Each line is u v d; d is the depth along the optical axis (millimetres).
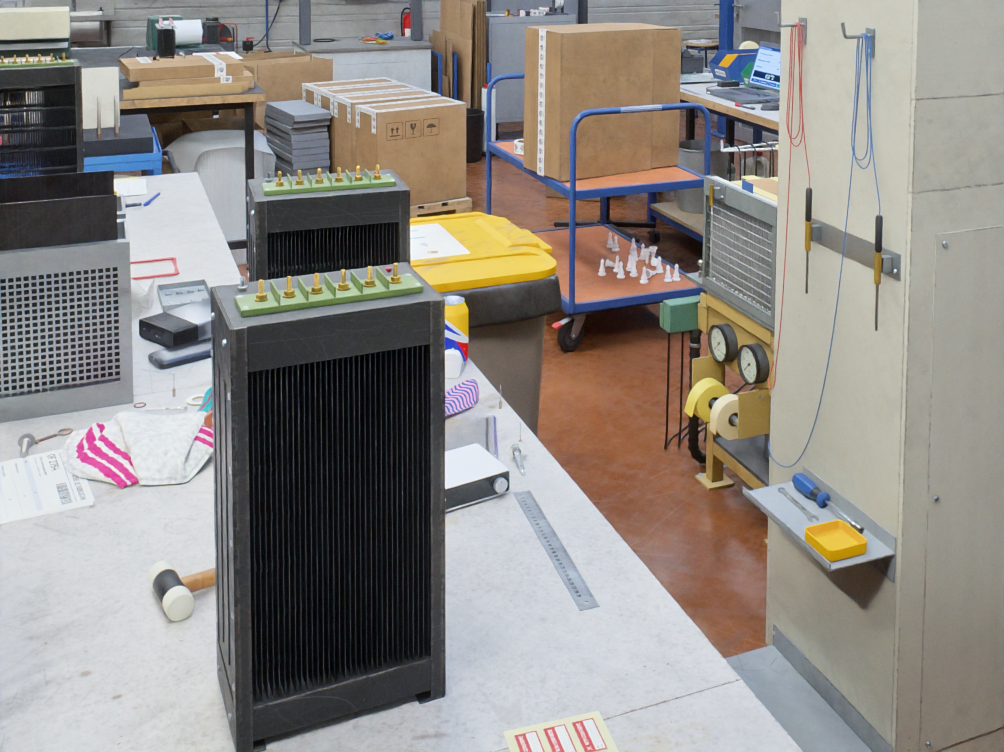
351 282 1330
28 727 1283
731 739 1273
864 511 2283
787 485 2449
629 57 4809
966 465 2225
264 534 1248
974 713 2281
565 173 4674
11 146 3202
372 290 1303
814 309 2426
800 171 2462
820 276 2403
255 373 1238
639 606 1515
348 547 1288
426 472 1322
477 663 1398
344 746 1258
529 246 2695
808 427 2457
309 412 1254
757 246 3232
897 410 2182
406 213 1806
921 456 2183
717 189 3391
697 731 1285
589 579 1575
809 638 2471
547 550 1643
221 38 9737
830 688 2399
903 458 2169
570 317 4634
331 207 1766
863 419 2279
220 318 1264
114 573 1580
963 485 2226
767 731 1286
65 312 2083
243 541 1224
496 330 2569
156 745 1257
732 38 9032
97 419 2053
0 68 3100
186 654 1410
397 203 1802
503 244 2696
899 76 2154
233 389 1208
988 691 2292
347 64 8143
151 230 3251
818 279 2410
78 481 1826
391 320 1279
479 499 1771
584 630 1464
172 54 5983
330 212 1766
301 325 1236
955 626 2244
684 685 1361
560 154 4655
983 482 2246
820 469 2419
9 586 1548
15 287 2028
